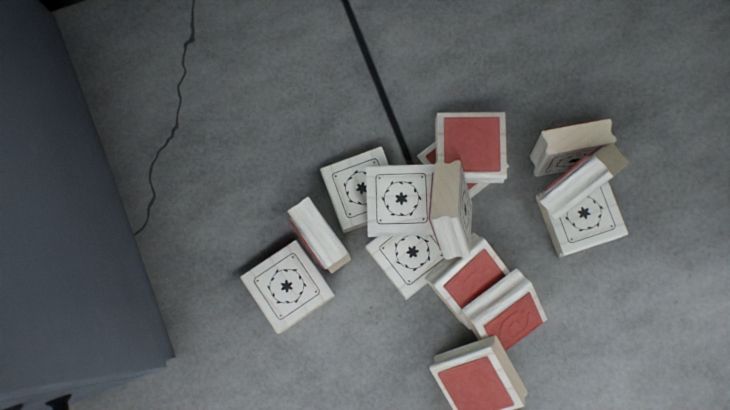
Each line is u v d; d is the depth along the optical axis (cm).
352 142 92.6
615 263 90.2
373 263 90.5
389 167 85.4
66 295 63.6
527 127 92.6
